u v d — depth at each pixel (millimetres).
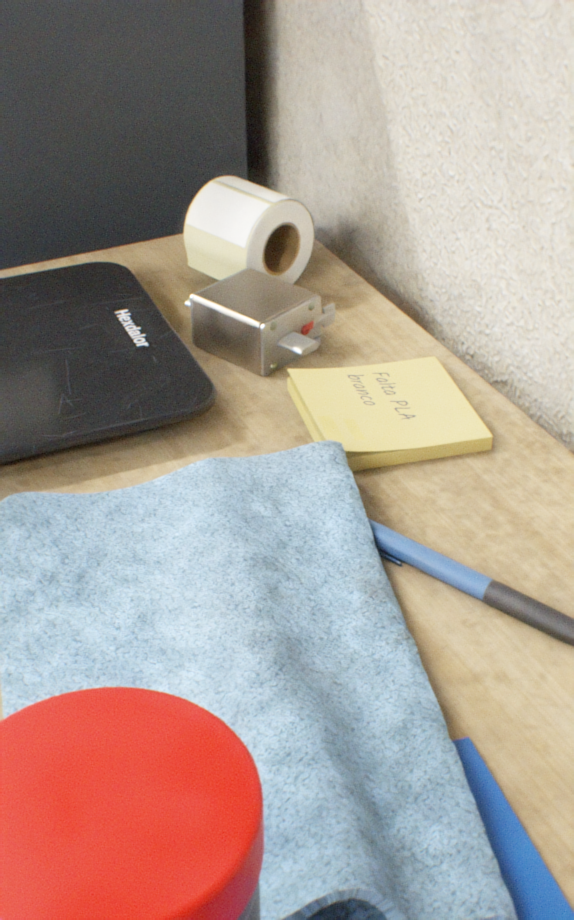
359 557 522
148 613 501
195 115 829
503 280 669
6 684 471
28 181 803
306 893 370
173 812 301
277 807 401
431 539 547
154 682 470
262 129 896
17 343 652
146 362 635
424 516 560
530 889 399
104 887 284
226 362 671
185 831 297
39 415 596
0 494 576
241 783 308
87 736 321
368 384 636
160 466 593
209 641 478
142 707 329
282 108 858
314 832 388
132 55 791
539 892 398
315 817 392
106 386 617
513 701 469
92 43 777
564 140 595
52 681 473
